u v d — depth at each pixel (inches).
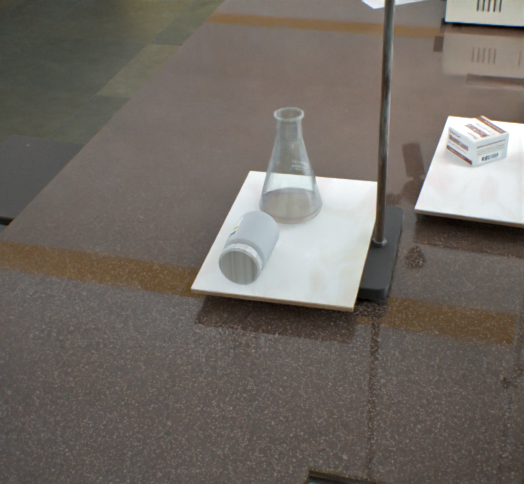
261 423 38.12
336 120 61.69
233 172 56.16
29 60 167.93
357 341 42.34
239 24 77.64
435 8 79.26
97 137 60.77
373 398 39.14
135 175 56.26
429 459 36.15
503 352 41.35
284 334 42.94
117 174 56.44
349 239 47.40
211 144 59.38
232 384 40.18
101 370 41.25
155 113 63.56
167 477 35.83
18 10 191.15
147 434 37.81
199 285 44.46
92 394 39.94
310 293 43.62
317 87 66.30
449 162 53.90
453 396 39.08
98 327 43.85
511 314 43.62
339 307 42.80
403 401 38.93
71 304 45.46
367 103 63.75
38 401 39.69
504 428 37.42
